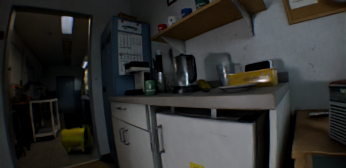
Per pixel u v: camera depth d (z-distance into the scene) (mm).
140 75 1227
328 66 498
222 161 395
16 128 2175
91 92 1660
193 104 427
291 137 632
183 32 1026
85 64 3369
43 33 2763
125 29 1446
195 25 916
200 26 938
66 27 2678
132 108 831
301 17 568
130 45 1476
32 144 1916
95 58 1742
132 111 834
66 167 1335
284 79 653
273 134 286
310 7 525
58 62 5592
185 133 517
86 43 4054
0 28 924
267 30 723
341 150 197
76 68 6797
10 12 988
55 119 4613
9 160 877
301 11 563
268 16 709
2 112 917
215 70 1017
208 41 1052
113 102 1146
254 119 351
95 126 1639
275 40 694
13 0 1001
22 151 1558
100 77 1771
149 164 712
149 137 688
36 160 1376
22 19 1957
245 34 829
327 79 504
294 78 629
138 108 766
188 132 505
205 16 794
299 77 609
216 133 413
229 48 922
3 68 955
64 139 1707
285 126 424
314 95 552
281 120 344
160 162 705
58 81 6167
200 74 1125
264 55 749
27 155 1463
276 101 269
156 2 1580
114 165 1492
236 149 361
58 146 1975
